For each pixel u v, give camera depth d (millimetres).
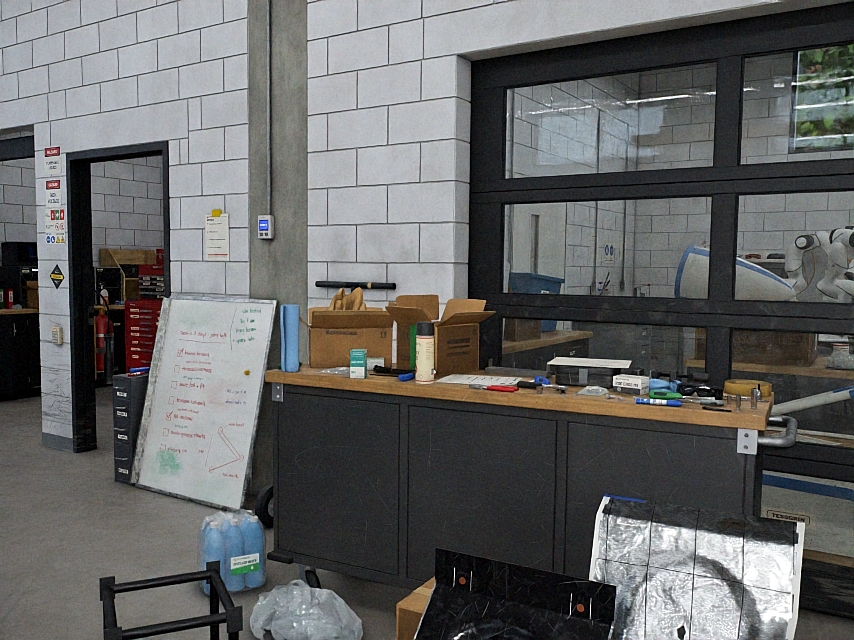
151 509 4309
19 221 8249
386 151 3922
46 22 5467
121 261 9298
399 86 3856
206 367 4591
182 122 4748
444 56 3712
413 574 2818
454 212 3729
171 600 3147
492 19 3553
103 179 9067
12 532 3919
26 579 3340
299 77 4218
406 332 3049
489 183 3791
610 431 2449
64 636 2834
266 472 4535
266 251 4431
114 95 5096
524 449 2587
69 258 5471
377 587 3296
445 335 2975
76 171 5447
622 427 2433
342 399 2914
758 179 3121
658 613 2153
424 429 2759
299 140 4245
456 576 2407
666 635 2115
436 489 2752
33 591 3219
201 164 4680
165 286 4917
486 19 3569
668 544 2256
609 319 3497
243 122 4463
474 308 3178
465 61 3740
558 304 3629
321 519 2994
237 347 4482
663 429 2372
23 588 3247
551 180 3612
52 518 4140
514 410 2594
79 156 5336
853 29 2909
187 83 4703
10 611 3032
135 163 9422
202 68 4624
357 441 2894
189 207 4759
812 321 3043
